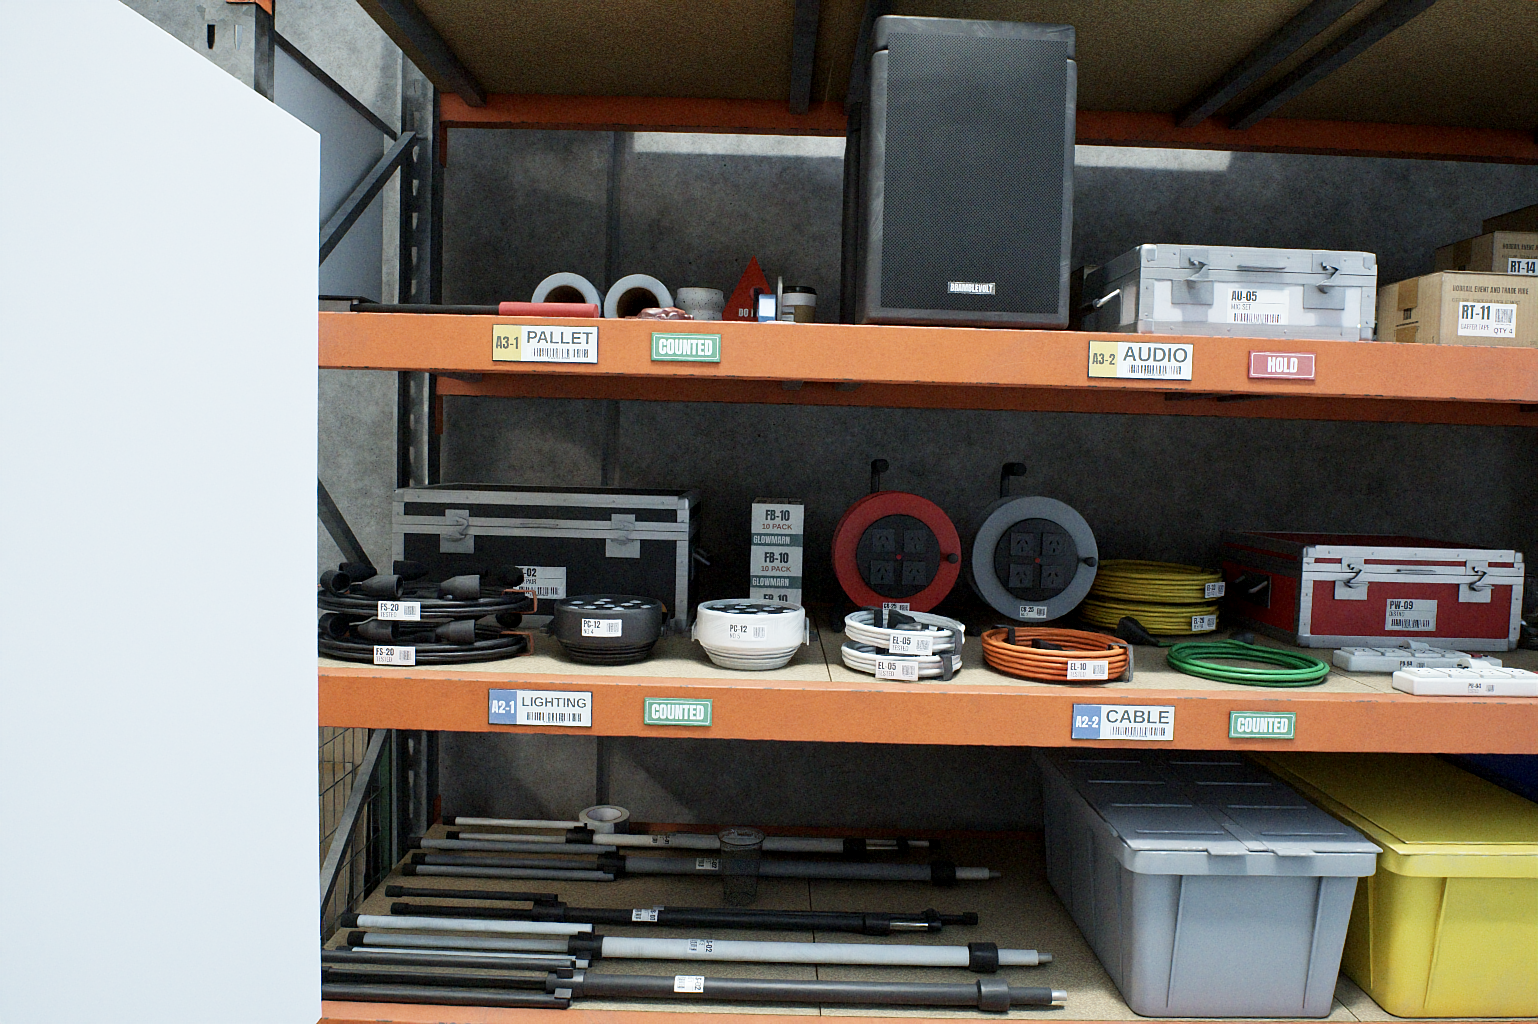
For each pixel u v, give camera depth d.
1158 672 1.622
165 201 0.647
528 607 1.864
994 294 1.453
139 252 0.623
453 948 1.704
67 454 0.565
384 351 1.425
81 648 0.581
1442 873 1.490
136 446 0.627
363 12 2.291
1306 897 1.514
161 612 0.657
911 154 1.436
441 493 1.850
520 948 1.696
